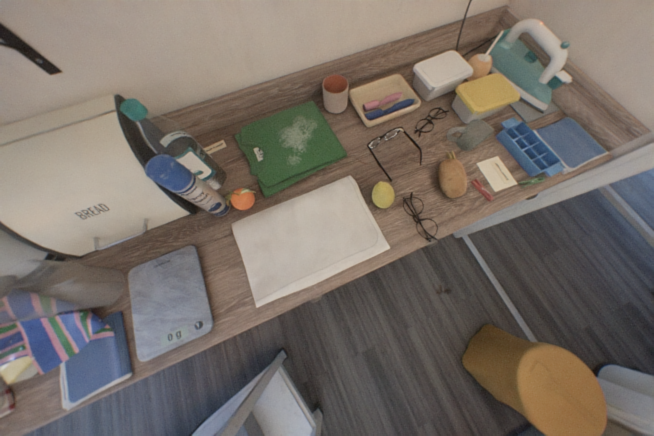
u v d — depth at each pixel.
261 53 0.541
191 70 0.511
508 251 1.440
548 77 0.615
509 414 1.153
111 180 0.442
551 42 0.583
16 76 0.402
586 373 0.881
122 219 0.490
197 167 0.491
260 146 0.612
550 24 0.644
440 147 0.640
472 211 0.573
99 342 0.467
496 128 0.662
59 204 0.432
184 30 0.442
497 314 1.314
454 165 0.549
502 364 0.988
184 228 0.560
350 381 1.204
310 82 0.654
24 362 0.432
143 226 0.501
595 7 0.555
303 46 0.568
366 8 0.550
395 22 0.615
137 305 0.482
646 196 1.568
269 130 0.626
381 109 0.648
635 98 0.552
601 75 0.590
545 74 0.616
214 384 1.202
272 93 0.634
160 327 0.468
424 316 1.312
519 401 0.870
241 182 0.603
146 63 0.464
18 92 0.422
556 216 1.520
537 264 1.411
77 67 0.425
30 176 0.411
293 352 1.251
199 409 1.165
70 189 0.429
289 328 1.293
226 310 0.495
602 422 0.828
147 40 0.432
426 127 0.664
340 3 0.515
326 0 0.498
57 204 0.431
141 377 0.453
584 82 0.612
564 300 1.339
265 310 0.495
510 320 1.303
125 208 0.476
